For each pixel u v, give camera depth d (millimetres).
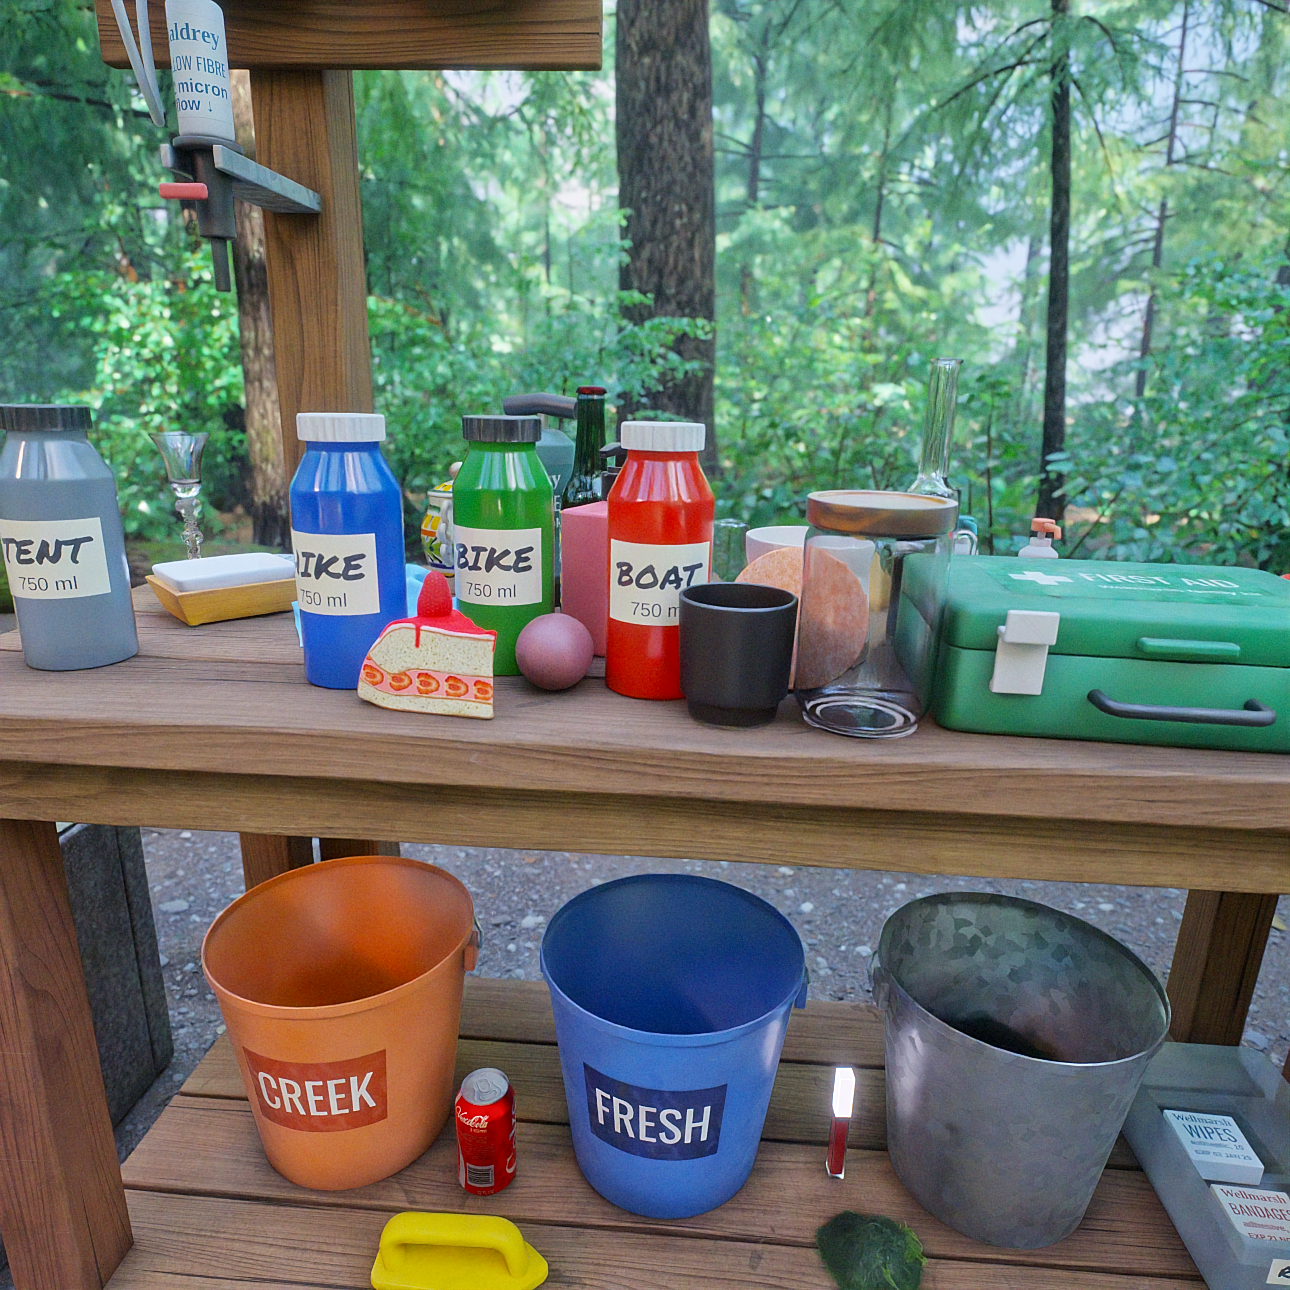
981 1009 1058
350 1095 874
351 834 644
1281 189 12401
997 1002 1051
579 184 19521
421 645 610
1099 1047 962
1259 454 4312
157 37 957
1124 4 17865
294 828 646
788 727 617
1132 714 560
